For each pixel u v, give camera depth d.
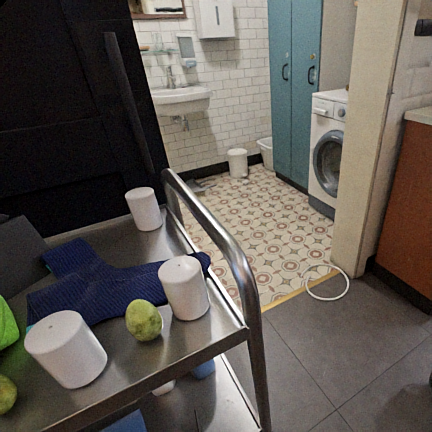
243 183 2.675
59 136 0.548
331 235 1.982
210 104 2.541
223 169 2.925
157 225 0.563
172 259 0.367
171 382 0.632
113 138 0.600
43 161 0.553
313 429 1.006
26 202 0.578
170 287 0.339
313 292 1.550
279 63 2.124
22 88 0.492
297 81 2.022
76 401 0.297
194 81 2.377
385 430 0.995
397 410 1.047
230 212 2.277
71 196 0.618
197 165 2.759
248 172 2.929
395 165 1.306
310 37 1.774
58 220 0.627
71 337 0.276
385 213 1.466
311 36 1.764
